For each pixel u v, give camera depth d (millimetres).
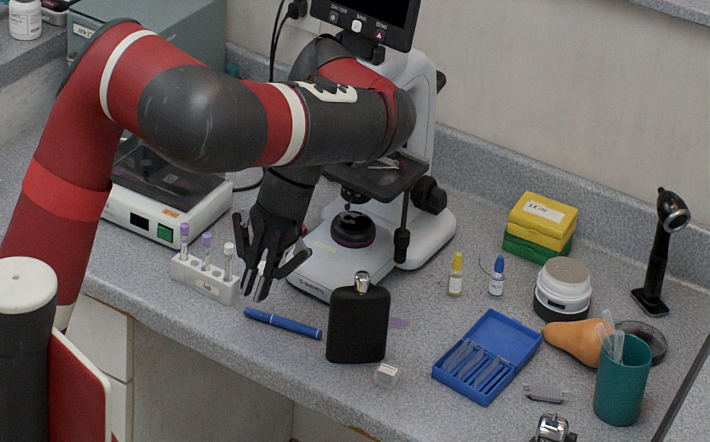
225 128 1494
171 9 2565
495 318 2198
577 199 2419
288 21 2644
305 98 1622
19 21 2572
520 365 2106
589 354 2109
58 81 2672
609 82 2338
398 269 2315
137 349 2290
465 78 2484
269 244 1965
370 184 2161
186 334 2143
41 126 2662
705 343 2244
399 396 2039
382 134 1763
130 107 1533
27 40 2593
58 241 1601
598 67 2340
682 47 2250
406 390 2052
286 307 2196
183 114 1483
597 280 2343
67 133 1585
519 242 2370
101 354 2302
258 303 2198
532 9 2369
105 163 1625
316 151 1644
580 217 2427
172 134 1490
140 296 2185
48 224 1596
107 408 1345
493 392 2043
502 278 2274
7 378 1375
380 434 1999
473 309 2239
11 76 2535
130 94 1530
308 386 2046
